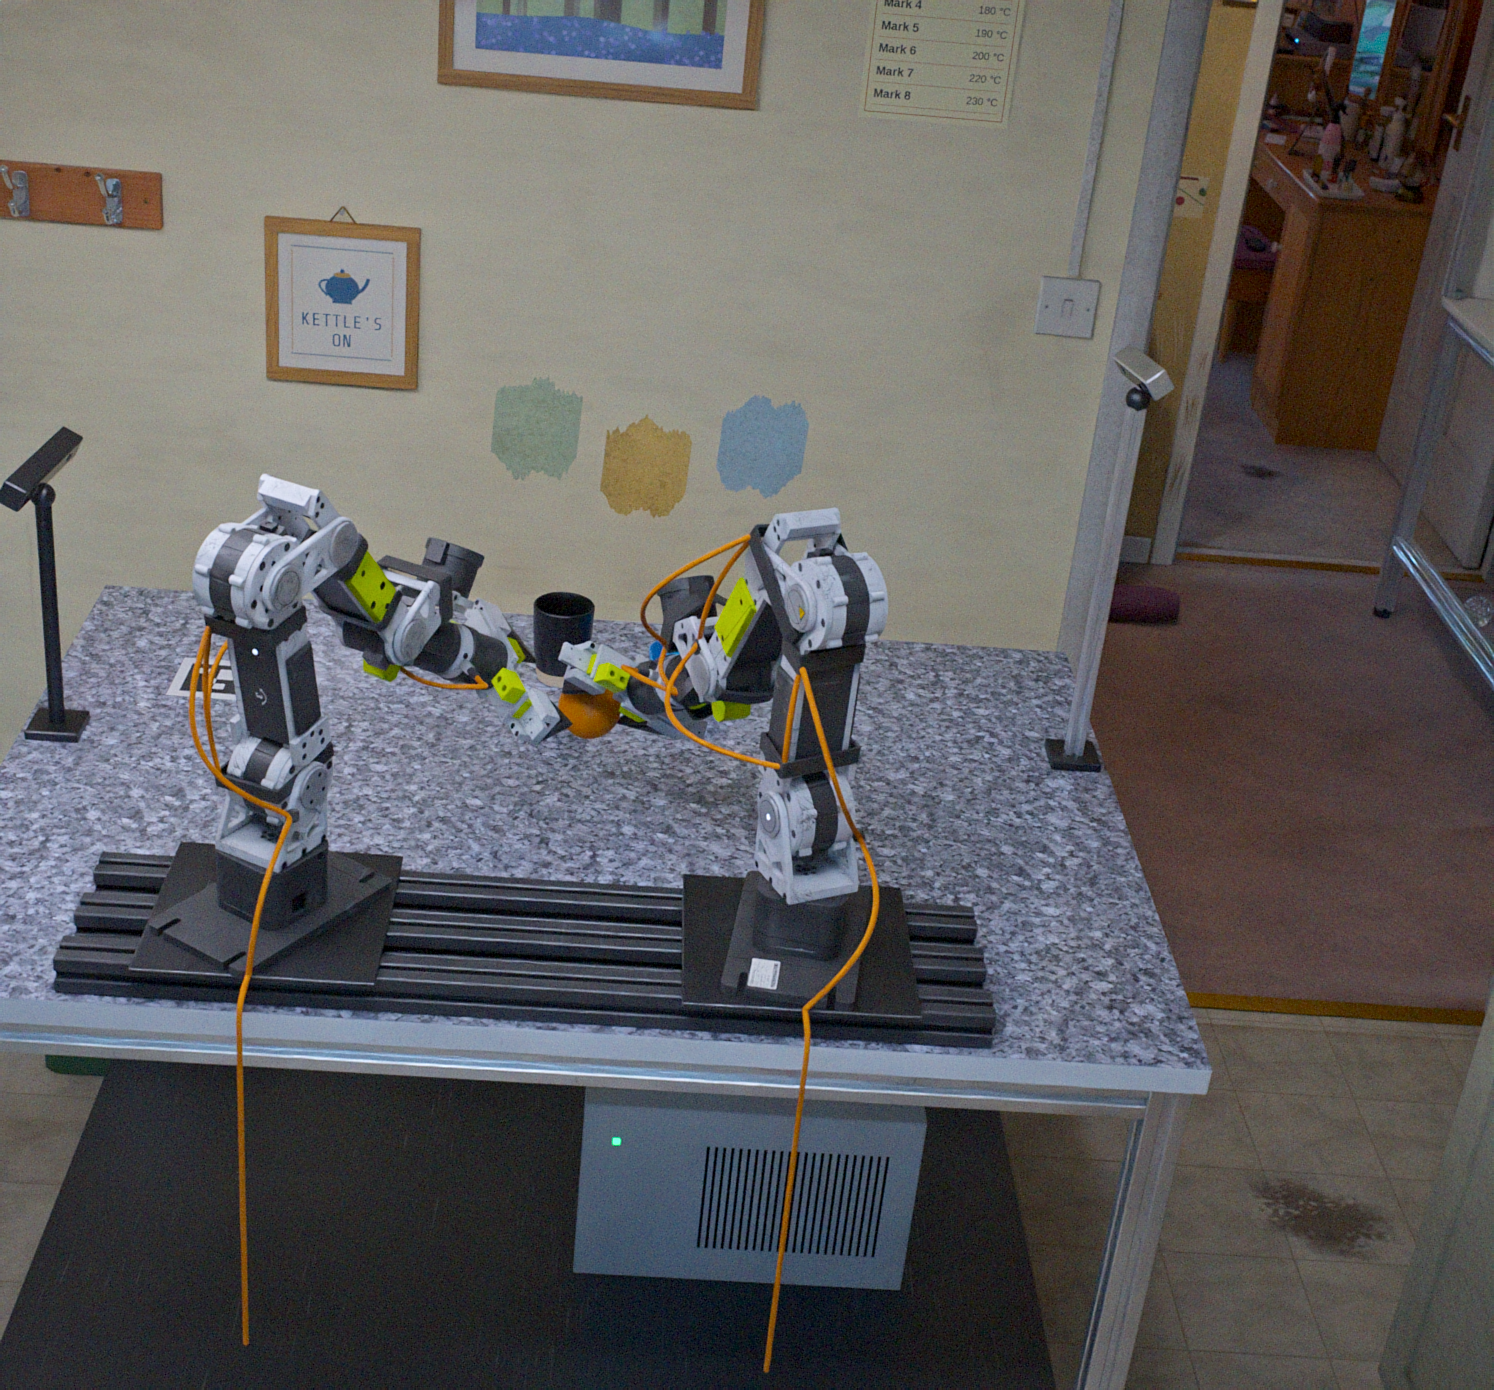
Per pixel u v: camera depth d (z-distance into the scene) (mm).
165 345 3140
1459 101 6322
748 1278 2701
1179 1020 2138
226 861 2040
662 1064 2068
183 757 2433
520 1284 2668
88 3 2917
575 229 3065
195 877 2134
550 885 2187
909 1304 2694
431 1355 2550
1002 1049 2070
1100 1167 3329
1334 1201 3302
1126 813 4327
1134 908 2318
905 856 2374
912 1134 2599
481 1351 2562
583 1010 2042
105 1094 2924
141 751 2437
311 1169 2824
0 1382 2457
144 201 3024
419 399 3181
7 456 3218
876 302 3118
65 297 3106
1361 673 5012
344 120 2992
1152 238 3064
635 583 3322
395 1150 2872
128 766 2405
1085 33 2945
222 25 2931
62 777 2372
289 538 1912
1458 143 5873
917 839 2409
